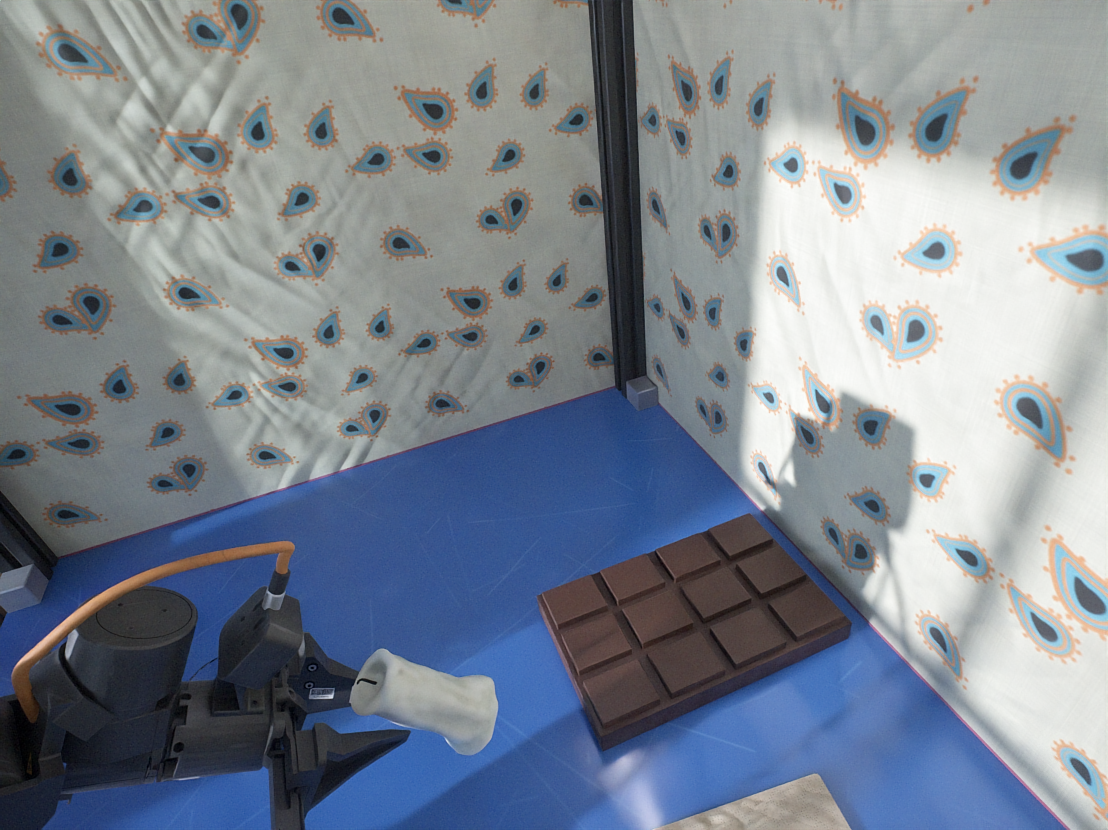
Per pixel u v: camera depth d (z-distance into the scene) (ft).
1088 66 1.081
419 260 2.725
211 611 2.485
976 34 1.237
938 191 1.414
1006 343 1.368
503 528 2.696
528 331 3.101
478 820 1.768
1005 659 1.627
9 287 2.235
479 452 3.138
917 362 1.615
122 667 1.118
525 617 2.314
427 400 3.093
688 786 1.783
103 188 2.186
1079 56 1.089
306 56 2.204
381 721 2.039
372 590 2.491
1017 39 1.171
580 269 3.029
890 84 1.448
